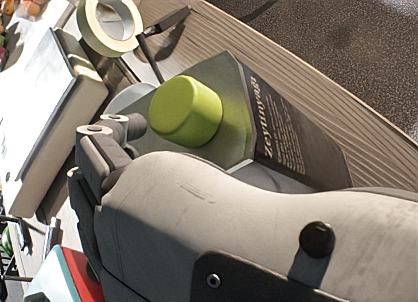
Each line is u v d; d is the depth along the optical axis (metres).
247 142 0.154
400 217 0.054
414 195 0.063
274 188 0.191
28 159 0.536
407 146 0.270
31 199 0.576
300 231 0.056
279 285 0.055
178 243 0.066
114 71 0.571
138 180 0.076
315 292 0.052
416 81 0.946
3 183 0.607
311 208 0.061
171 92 0.162
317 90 0.337
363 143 0.295
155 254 0.069
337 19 1.170
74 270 0.420
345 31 1.139
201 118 0.156
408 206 0.058
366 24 1.095
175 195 0.071
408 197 0.061
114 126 0.129
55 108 0.512
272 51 0.384
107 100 0.558
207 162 0.081
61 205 0.561
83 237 0.120
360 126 0.301
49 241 0.534
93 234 0.094
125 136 0.140
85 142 0.106
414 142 0.268
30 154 0.533
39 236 0.586
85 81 0.510
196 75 0.186
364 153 0.292
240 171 0.161
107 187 0.083
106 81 0.578
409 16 1.003
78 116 0.536
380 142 0.286
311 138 0.232
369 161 0.287
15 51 1.019
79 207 0.106
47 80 0.560
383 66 1.024
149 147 0.192
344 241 0.055
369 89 1.035
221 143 0.163
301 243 0.055
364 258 0.052
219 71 0.177
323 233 0.054
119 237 0.076
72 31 0.745
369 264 0.051
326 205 0.061
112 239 0.078
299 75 0.354
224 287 0.060
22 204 0.570
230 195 0.069
